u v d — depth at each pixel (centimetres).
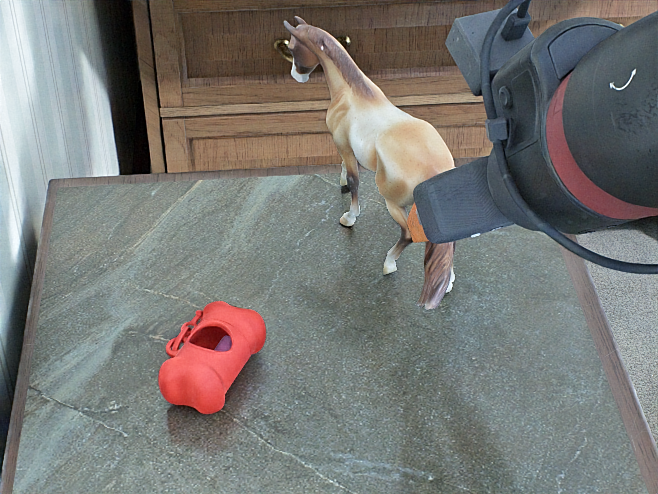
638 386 167.3
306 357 84.3
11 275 92.5
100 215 96.8
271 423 79.6
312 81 160.8
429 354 84.5
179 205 97.8
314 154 168.6
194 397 78.1
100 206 97.7
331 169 101.7
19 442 78.5
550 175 59.9
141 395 81.6
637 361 171.1
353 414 80.2
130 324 86.9
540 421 79.7
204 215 96.7
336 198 98.5
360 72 88.0
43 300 89.0
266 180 100.4
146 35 154.6
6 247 91.3
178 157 166.7
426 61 161.0
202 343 83.4
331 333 86.2
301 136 167.2
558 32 61.1
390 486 75.5
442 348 85.0
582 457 77.3
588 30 61.5
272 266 91.9
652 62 50.9
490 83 63.5
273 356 84.4
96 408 80.7
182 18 154.0
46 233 95.2
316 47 89.2
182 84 159.4
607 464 76.9
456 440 78.4
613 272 186.0
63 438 78.6
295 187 99.6
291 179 100.5
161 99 160.5
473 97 165.0
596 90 54.1
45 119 112.1
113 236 94.7
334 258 92.6
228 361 79.4
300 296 89.2
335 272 91.3
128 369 83.5
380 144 83.3
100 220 96.3
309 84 161.0
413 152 82.5
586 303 88.7
